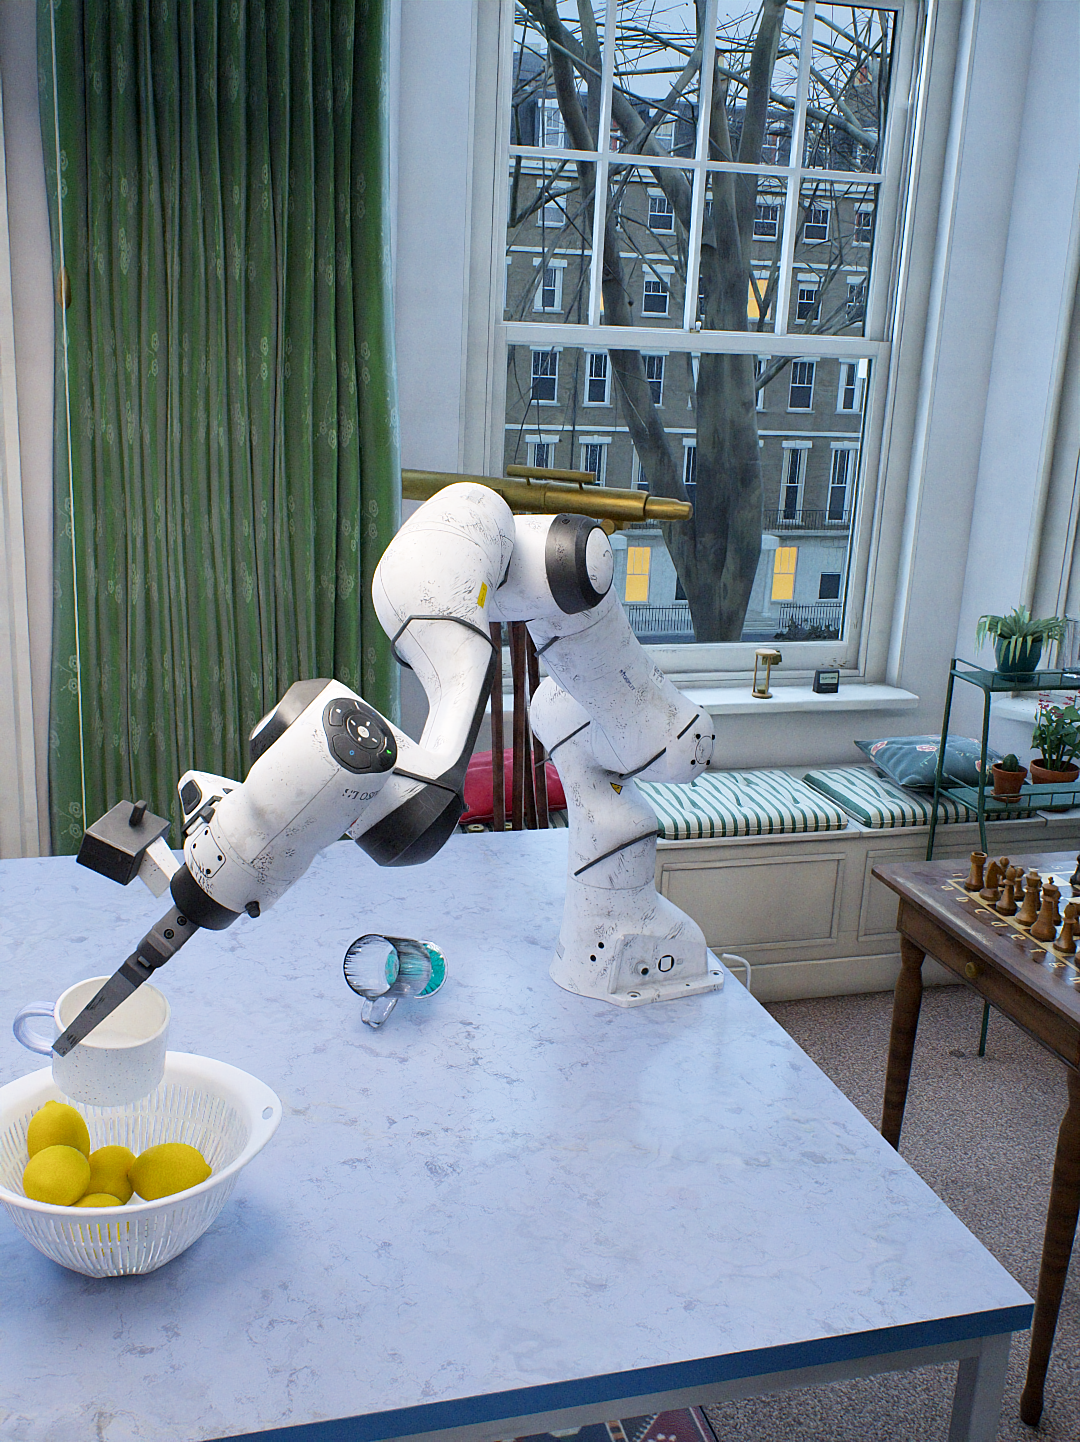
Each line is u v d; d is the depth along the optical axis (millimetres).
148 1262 1211
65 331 2182
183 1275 1246
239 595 2452
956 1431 1318
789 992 3547
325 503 2441
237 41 2182
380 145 2290
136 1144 1359
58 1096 1333
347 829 1119
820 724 3956
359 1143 1455
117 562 2363
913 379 3819
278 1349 1163
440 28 3208
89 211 2225
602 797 1768
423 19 3194
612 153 3528
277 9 2185
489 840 2309
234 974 1809
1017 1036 3426
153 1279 1239
